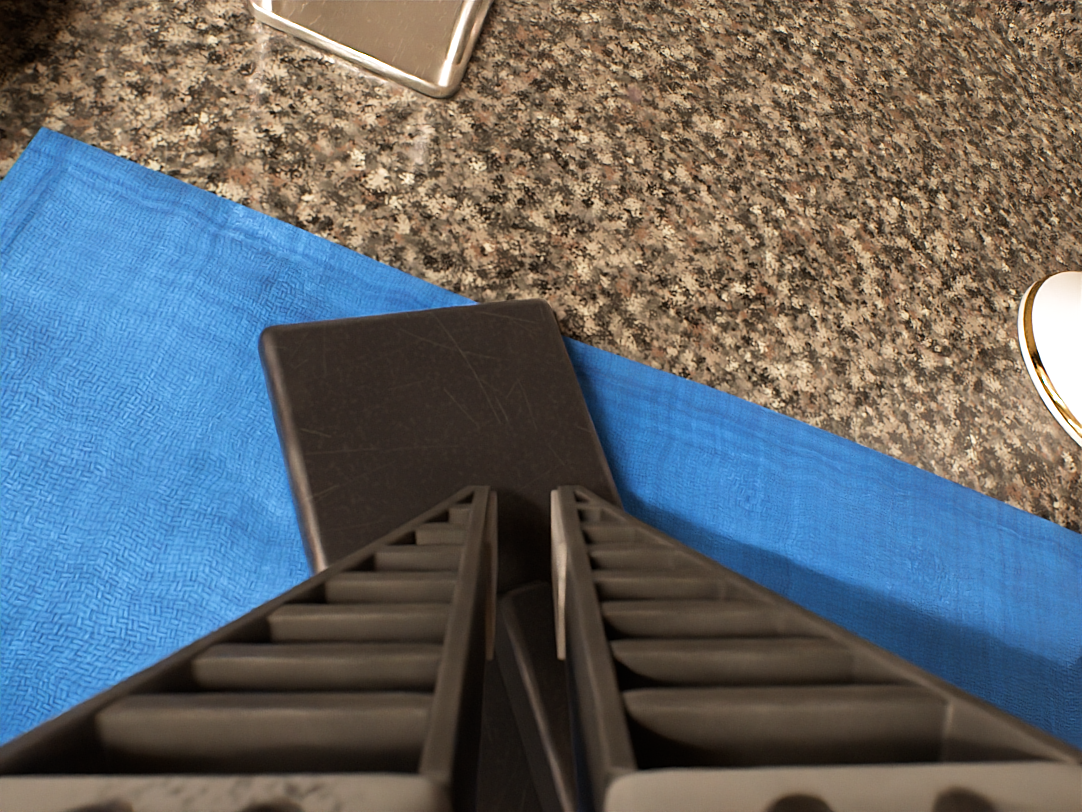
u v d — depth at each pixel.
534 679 0.139
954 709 0.077
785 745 0.078
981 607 0.209
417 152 0.211
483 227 0.208
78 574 0.146
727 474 0.200
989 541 0.220
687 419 0.203
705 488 0.196
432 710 0.075
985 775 0.065
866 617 0.197
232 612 0.151
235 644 0.092
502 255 0.207
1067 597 0.221
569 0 0.256
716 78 0.264
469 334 0.177
